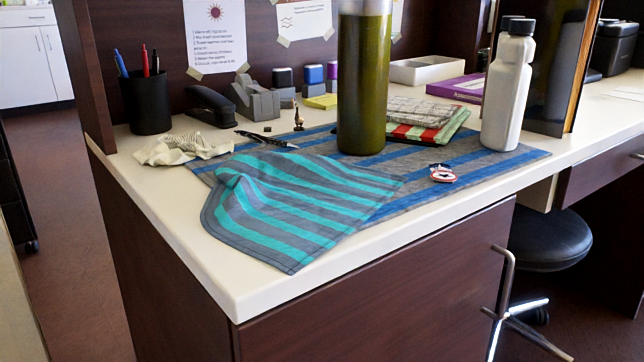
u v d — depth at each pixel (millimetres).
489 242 616
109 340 1378
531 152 668
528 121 766
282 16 974
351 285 462
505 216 620
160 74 799
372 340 519
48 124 3500
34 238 1779
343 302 463
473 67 1207
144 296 730
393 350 555
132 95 745
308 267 416
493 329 1246
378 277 486
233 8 903
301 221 483
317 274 425
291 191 552
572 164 701
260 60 978
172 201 543
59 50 3689
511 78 616
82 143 3075
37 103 3717
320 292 436
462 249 577
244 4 915
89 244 1886
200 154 655
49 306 1527
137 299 801
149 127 770
